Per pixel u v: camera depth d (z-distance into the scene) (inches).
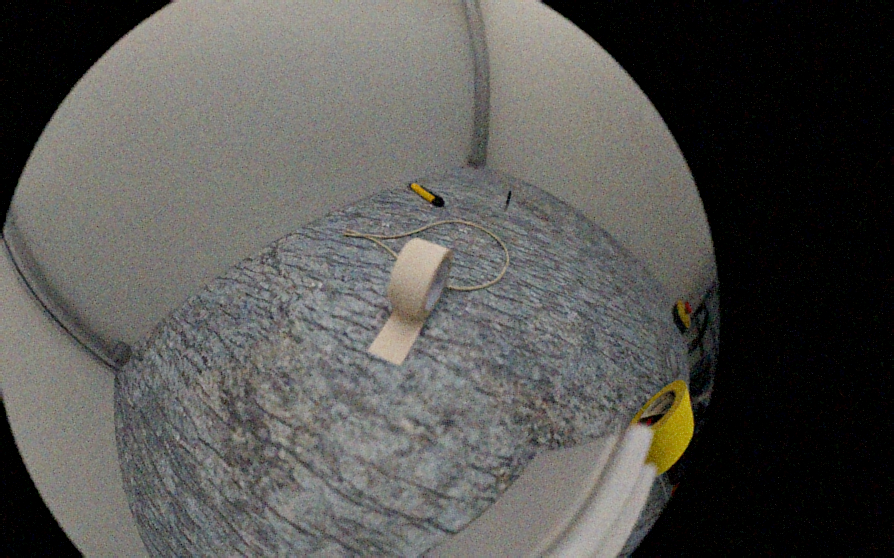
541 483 4.13
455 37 9.07
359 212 18.85
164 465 7.54
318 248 16.25
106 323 10.62
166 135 7.20
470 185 20.90
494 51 9.49
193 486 6.99
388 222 17.18
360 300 12.60
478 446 7.19
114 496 4.45
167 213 10.72
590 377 7.25
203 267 15.14
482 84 14.88
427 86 14.16
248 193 13.94
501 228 15.31
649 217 6.87
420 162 21.28
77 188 4.02
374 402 9.13
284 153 13.43
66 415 4.11
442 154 22.09
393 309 11.91
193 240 13.31
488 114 18.74
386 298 12.43
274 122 11.24
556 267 12.07
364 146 16.60
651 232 7.41
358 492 6.91
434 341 10.42
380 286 13.03
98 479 4.07
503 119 17.78
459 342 10.16
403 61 11.06
